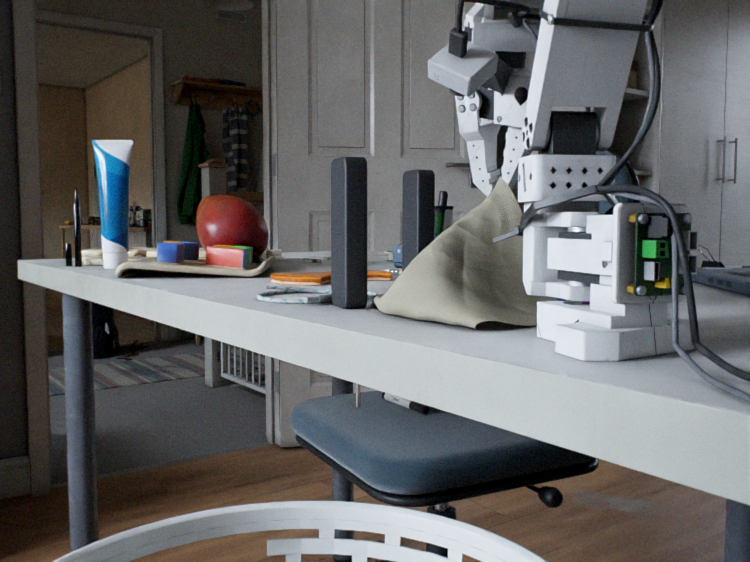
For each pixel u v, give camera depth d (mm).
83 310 1328
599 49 428
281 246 2556
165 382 3691
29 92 2088
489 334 465
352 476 1195
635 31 425
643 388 316
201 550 1812
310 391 2611
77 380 1331
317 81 2537
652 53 413
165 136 4882
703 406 287
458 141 2633
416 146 2607
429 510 1371
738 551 1109
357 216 586
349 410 1372
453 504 2106
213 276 947
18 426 2136
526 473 1177
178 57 4901
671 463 300
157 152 4849
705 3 2982
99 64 7808
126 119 8026
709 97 3043
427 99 2600
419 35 2578
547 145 459
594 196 454
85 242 9348
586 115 454
